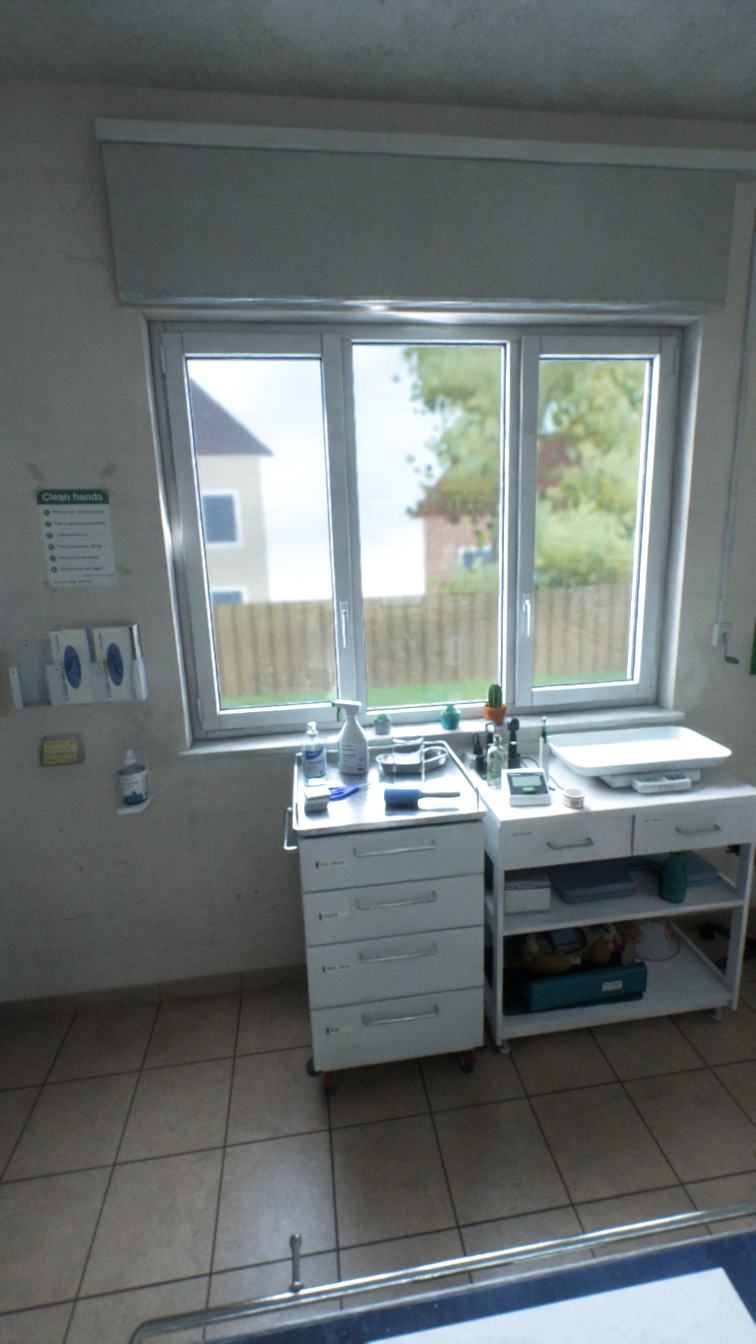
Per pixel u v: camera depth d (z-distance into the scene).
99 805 2.032
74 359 1.736
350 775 1.929
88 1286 1.373
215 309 1.759
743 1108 1.734
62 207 1.653
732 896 1.940
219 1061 1.952
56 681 1.852
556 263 1.814
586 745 2.124
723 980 2.042
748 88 1.705
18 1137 1.726
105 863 2.079
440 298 1.787
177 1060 1.961
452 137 1.695
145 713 1.986
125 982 2.188
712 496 2.101
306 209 1.691
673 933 2.219
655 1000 1.985
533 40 1.510
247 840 2.135
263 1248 1.435
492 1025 1.931
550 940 2.071
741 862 1.919
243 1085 1.863
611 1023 2.045
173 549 1.977
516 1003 1.987
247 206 1.669
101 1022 2.128
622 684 2.292
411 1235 1.452
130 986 2.187
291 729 2.167
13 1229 1.493
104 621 1.905
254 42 1.486
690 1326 0.695
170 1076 1.904
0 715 1.919
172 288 1.686
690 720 2.283
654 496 2.147
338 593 2.063
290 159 1.659
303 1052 1.974
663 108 1.775
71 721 1.958
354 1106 1.782
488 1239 1.437
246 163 1.647
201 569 1.982
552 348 1.987
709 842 1.846
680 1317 0.703
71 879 2.074
